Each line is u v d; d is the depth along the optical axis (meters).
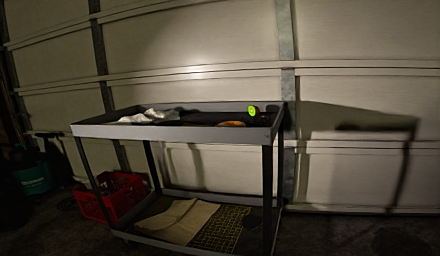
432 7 0.844
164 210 1.301
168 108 1.257
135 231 1.103
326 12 0.998
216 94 1.305
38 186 1.589
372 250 0.999
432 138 1.043
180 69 1.279
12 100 1.835
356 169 1.223
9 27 1.612
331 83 1.113
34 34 1.510
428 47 0.912
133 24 1.292
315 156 1.267
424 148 1.050
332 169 1.264
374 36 0.973
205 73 1.248
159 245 0.983
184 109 1.232
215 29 1.178
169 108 1.255
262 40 1.134
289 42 1.073
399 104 1.044
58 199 1.670
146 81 1.365
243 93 1.260
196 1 1.119
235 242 1.005
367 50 1.006
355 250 1.019
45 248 1.105
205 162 1.482
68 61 1.531
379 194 1.230
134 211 1.254
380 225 1.176
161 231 1.103
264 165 0.689
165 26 1.245
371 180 1.218
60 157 1.940
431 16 0.860
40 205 1.570
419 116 1.031
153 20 1.250
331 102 1.145
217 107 1.176
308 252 1.055
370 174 1.208
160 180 1.650
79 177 1.911
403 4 0.880
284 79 1.144
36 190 1.581
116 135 0.809
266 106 1.105
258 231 1.077
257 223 1.127
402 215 1.198
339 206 1.304
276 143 1.273
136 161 1.653
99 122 1.031
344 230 1.185
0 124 2.310
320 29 1.036
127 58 1.383
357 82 1.073
